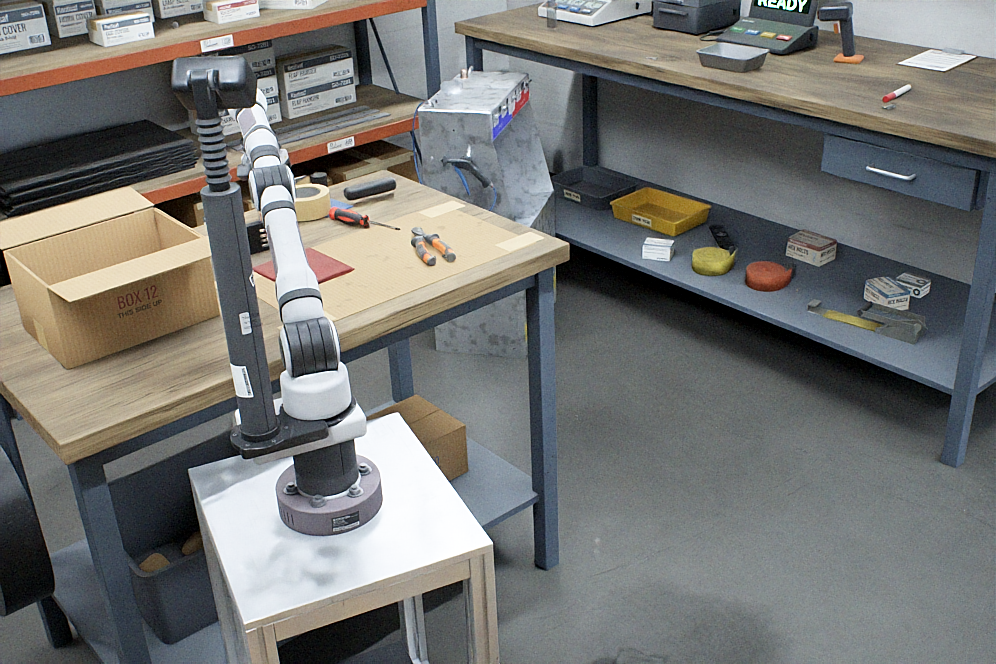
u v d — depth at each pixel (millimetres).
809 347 3645
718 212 4136
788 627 2508
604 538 2820
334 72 4134
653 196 4219
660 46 3550
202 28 3500
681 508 2915
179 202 3789
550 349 2453
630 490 2995
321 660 2486
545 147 4940
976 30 3258
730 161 4143
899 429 3195
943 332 3238
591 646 2485
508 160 3602
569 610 2591
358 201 2611
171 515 2513
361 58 4391
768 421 3264
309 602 1599
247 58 3888
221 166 1447
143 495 2453
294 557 1689
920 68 3174
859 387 3409
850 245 3851
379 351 3760
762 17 3544
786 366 3543
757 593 2613
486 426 3312
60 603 2365
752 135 4023
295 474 1759
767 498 2936
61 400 1850
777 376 3490
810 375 3486
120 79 3833
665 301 3993
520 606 2611
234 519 1781
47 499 3086
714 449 3149
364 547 1702
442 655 2482
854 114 2859
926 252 3629
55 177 3346
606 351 3686
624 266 4276
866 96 2961
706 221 4065
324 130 3910
